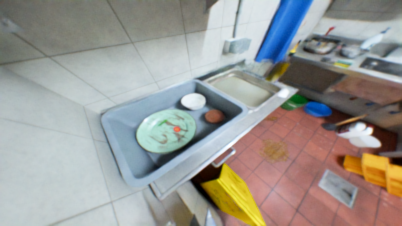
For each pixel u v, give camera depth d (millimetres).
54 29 239
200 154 391
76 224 145
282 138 1251
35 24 222
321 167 1037
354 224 780
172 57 458
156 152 355
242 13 504
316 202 864
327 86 1473
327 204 855
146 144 380
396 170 824
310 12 901
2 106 178
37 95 255
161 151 360
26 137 173
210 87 483
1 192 116
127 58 363
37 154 168
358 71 804
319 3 878
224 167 862
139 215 237
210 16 425
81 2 234
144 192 309
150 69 440
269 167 1040
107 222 177
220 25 482
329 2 976
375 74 780
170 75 522
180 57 481
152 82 491
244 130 454
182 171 353
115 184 247
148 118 458
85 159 232
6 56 229
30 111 211
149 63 419
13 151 148
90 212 168
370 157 893
